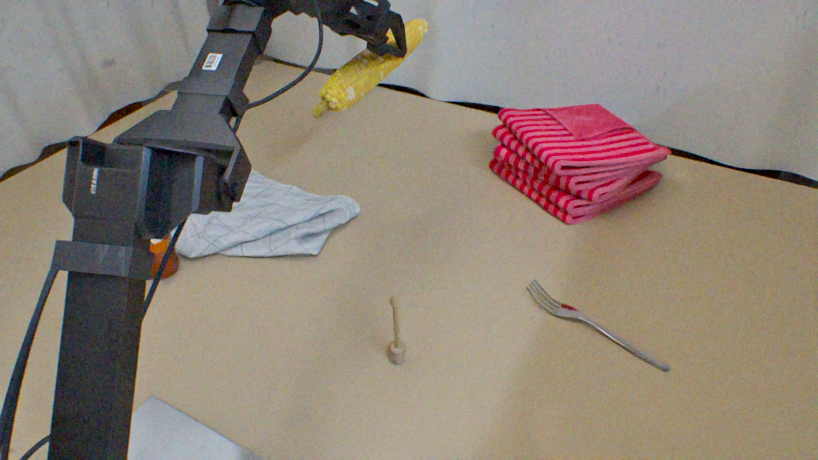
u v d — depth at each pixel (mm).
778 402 630
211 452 578
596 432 604
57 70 1018
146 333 716
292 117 1156
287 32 1322
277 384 655
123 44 1140
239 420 619
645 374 661
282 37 1339
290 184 959
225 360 682
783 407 625
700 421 613
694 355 681
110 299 341
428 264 810
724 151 996
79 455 339
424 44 1165
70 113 1068
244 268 807
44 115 1047
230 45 481
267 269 805
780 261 808
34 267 813
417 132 1104
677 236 853
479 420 616
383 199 933
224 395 644
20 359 330
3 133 982
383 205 921
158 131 422
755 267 799
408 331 714
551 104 1102
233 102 453
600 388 646
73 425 340
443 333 711
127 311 343
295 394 644
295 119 1149
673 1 912
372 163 1019
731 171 988
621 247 835
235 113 471
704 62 942
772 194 934
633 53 981
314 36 1297
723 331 710
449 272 797
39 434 608
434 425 612
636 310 738
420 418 619
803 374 659
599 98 1047
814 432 601
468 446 593
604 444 593
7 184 978
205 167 366
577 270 798
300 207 909
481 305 748
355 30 631
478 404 632
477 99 1192
